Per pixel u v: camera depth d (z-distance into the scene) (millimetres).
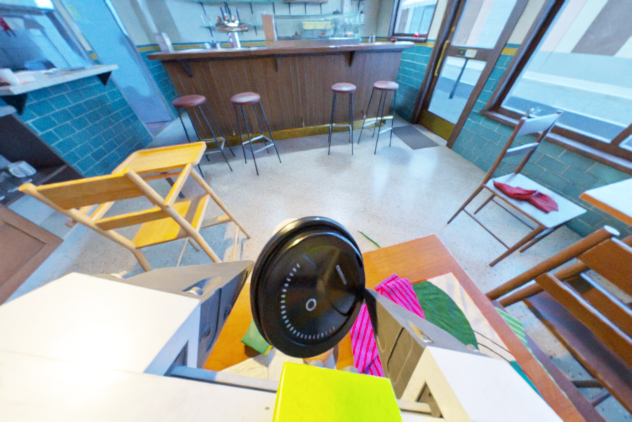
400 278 458
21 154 1315
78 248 1406
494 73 1839
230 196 1835
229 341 368
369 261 493
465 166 2170
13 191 1186
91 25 2457
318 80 2360
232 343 366
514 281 607
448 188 1877
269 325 96
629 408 482
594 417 470
